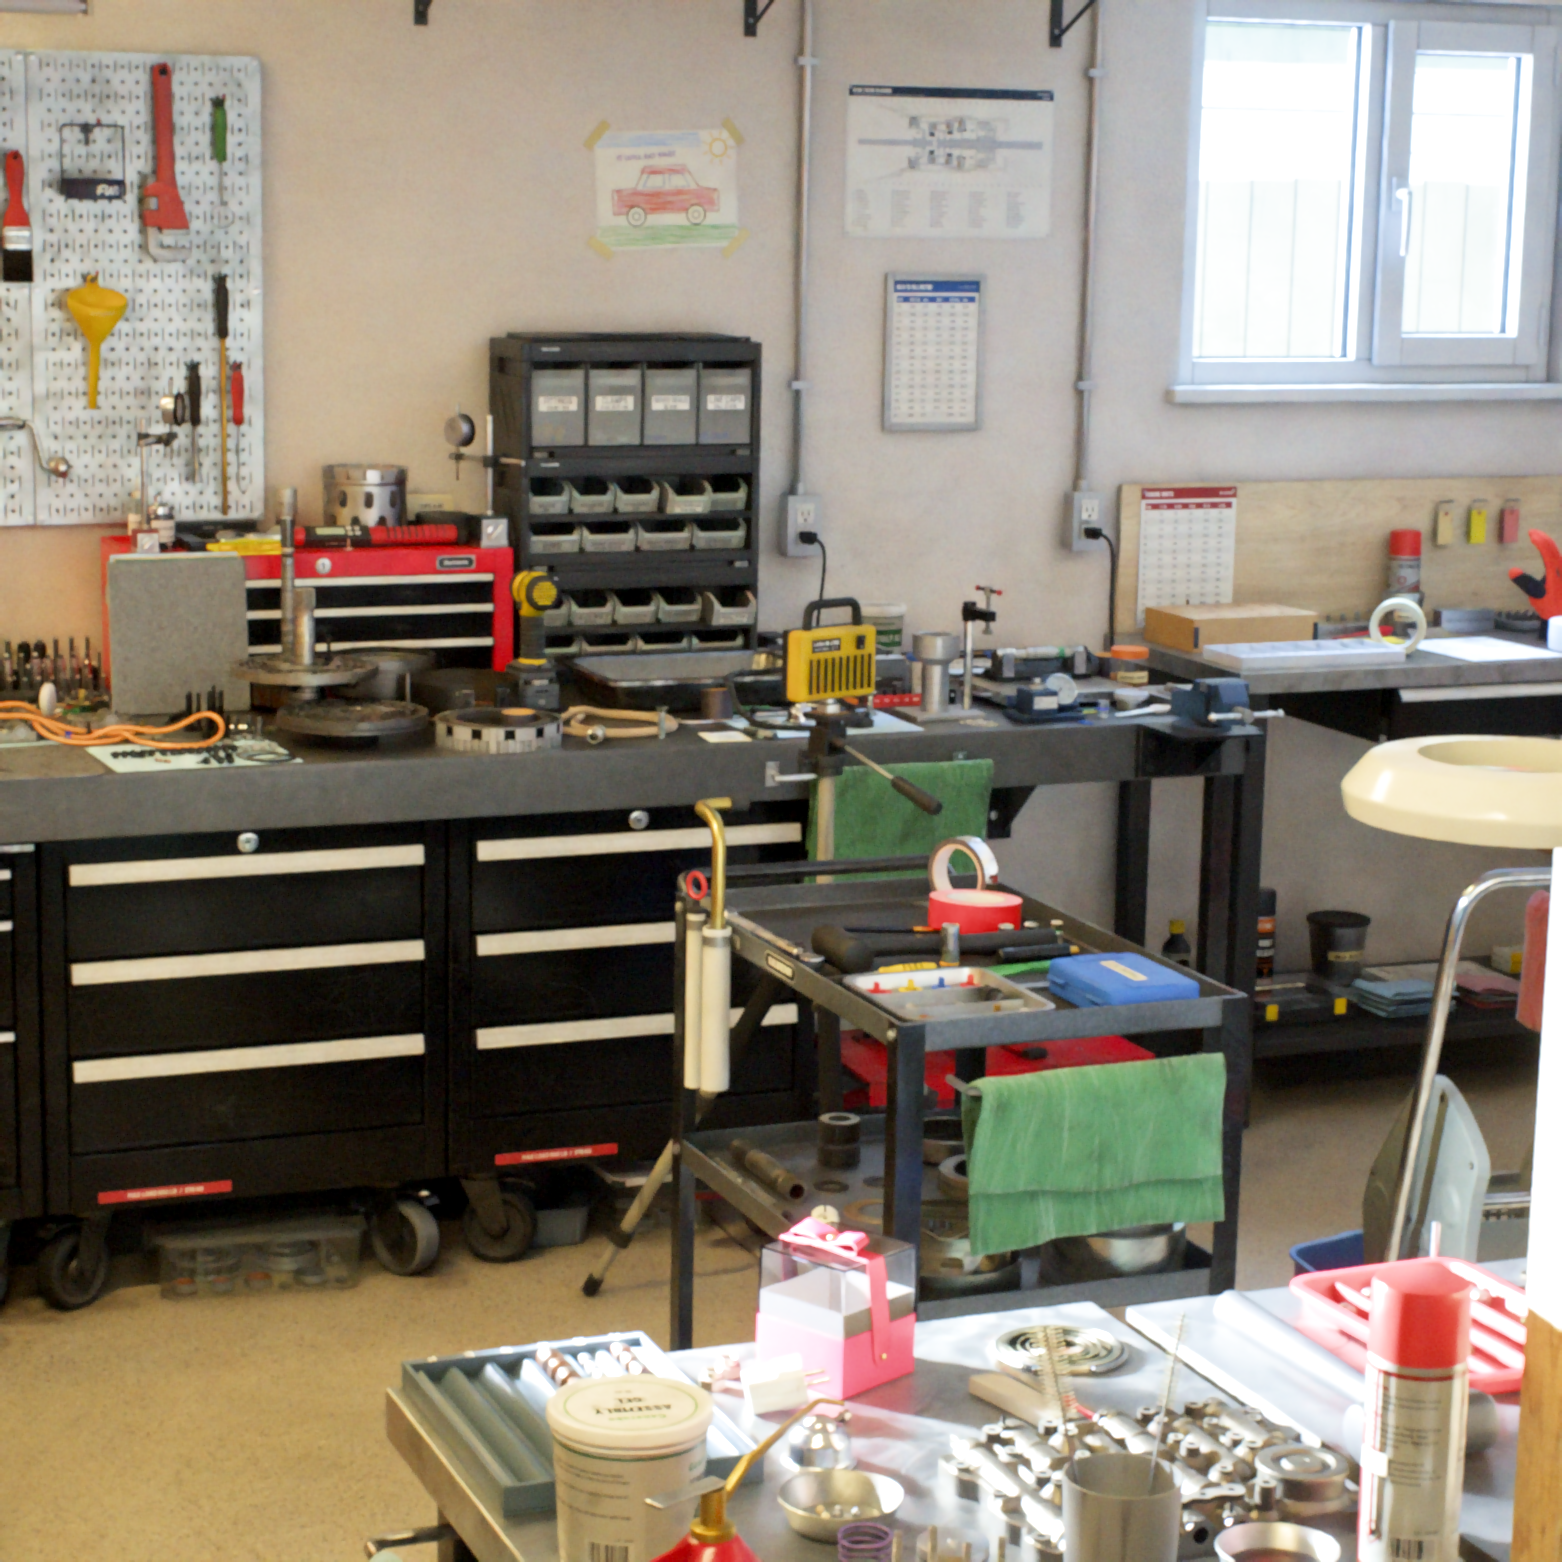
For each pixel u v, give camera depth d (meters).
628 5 6.047
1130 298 6.533
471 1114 5.429
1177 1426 2.358
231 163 5.810
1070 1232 3.791
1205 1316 2.663
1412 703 6.312
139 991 5.183
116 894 5.142
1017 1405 2.436
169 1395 4.909
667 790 5.407
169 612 5.600
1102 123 6.443
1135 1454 2.122
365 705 5.418
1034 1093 3.697
